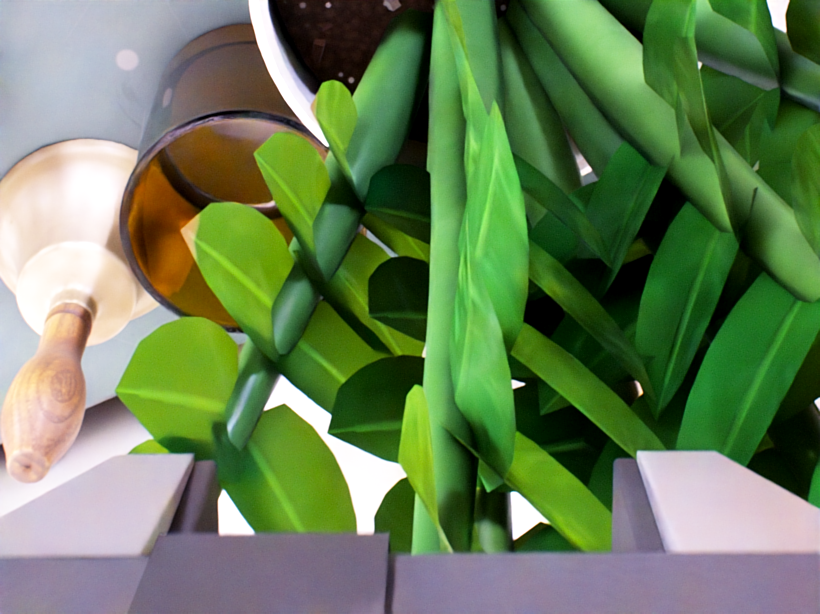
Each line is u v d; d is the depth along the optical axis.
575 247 0.397
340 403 0.346
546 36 0.454
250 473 0.336
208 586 0.070
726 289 0.358
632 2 0.456
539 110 0.451
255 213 0.368
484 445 0.265
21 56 0.587
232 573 0.071
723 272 0.336
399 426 0.353
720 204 0.347
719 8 0.427
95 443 0.657
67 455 0.657
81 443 0.662
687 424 0.322
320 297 0.383
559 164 0.433
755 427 0.300
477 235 0.299
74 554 0.104
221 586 0.070
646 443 0.308
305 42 0.489
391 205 0.409
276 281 0.374
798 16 0.393
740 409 0.312
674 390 0.337
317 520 0.340
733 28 0.423
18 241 0.589
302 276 0.380
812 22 0.389
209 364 0.341
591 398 0.310
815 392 0.318
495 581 0.071
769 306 0.326
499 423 0.252
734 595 0.070
